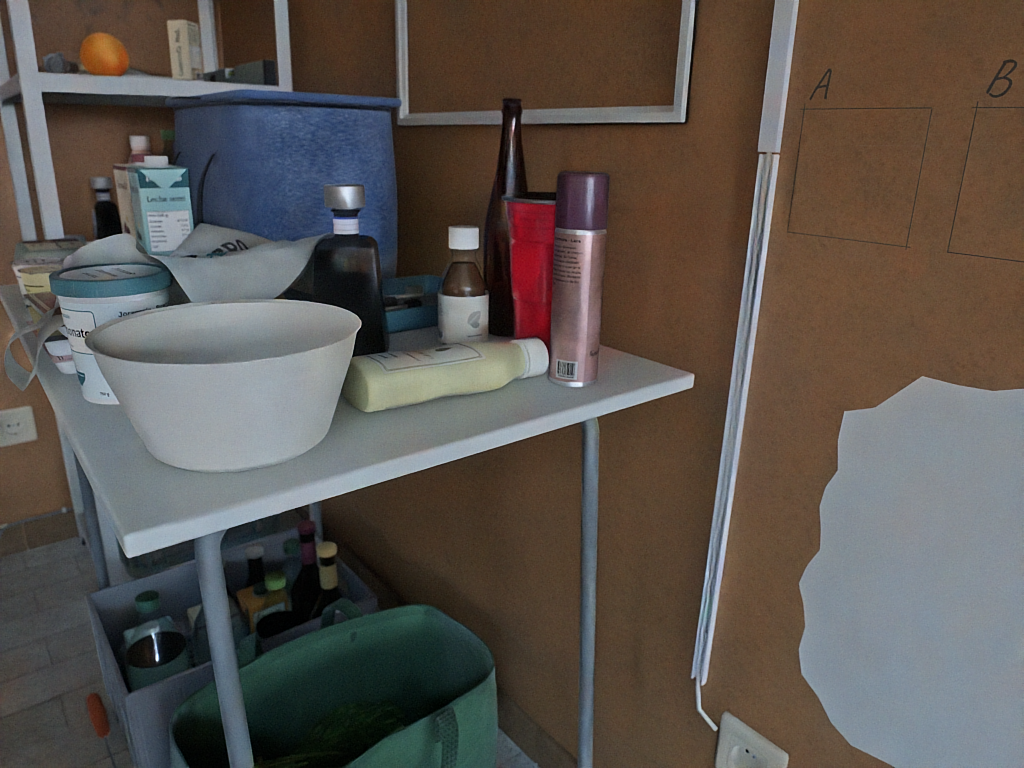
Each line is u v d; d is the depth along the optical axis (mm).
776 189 651
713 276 723
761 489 724
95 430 551
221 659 544
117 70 1196
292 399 471
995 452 547
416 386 591
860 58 572
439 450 540
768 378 694
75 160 1551
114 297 572
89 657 1345
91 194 1588
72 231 1583
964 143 525
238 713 562
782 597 727
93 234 1612
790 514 702
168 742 1028
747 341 703
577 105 825
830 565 677
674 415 797
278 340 601
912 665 630
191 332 578
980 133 515
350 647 1044
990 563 564
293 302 598
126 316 536
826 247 624
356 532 1569
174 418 450
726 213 697
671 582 847
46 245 1010
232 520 446
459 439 554
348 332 556
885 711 658
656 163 752
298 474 488
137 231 900
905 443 601
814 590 696
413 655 1107
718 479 754
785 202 647
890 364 599
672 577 844
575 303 654
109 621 1215
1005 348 529
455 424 583
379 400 575
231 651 549
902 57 547
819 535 681
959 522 577
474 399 641
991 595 567
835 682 695
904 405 596
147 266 636
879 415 614
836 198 609
